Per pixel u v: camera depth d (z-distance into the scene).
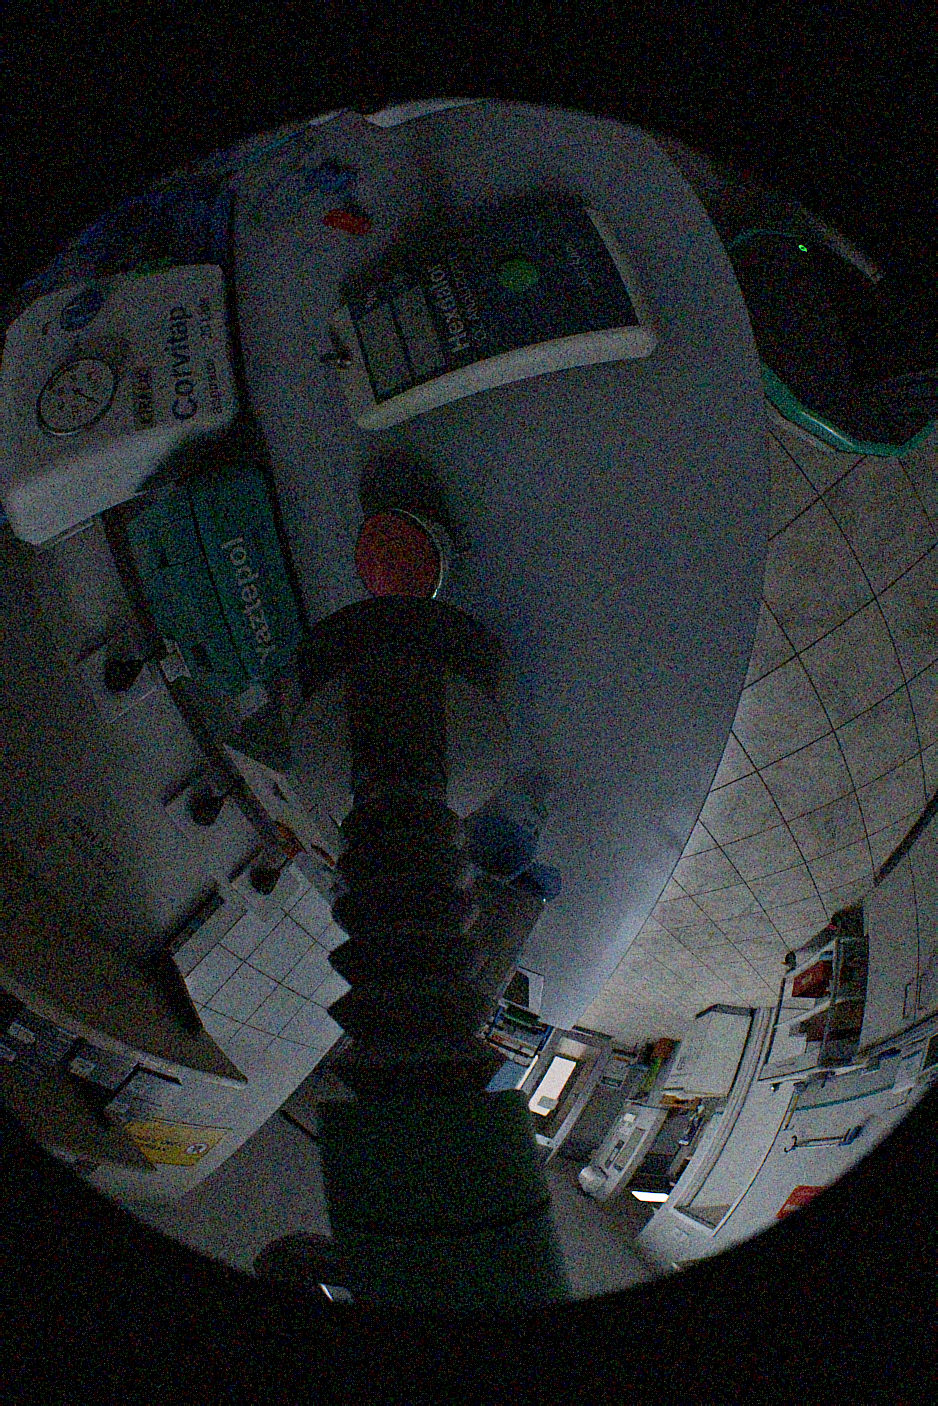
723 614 0.144
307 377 0.169
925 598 0.418
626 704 0.198
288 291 0.126
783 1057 1.255
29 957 0.121
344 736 0.052
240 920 0.580
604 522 0.152
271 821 0.623
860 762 0.763
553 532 0.167
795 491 0.570
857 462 0.406
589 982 0.470
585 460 0.139
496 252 0.068
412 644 0.056
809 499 0.556
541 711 0.233
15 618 0.217
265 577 0.245
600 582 0.169
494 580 0.199
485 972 0.286
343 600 0.268
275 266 0.111
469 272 0.079
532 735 0.248
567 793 0.261
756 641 0.842
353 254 0.099
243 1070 0.541
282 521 0.253
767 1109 0.906
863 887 0.895
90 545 0.258
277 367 0.170
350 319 0.109
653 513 0.137
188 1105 0.362
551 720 0.233
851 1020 0.550
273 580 0.252
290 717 0.066
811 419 0.332
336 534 0.235
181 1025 0.309
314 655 0.059
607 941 0.362
